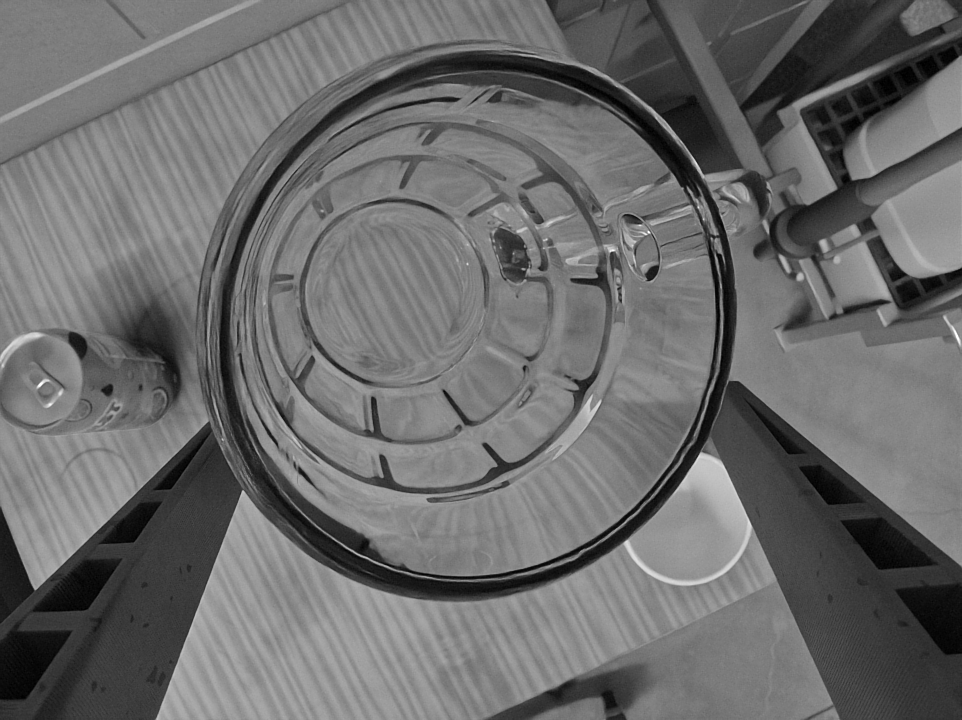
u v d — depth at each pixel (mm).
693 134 884
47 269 477
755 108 1351
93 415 373
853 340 1326
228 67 485
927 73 1063
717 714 1281
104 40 424
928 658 56
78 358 358
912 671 58
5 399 361
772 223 595
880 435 1313
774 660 1287
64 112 471
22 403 361
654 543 437
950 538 1298
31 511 466
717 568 376
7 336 474
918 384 1319
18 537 465
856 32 995
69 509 466
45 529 465
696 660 1288
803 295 1333
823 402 1318
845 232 1033
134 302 475
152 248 477
